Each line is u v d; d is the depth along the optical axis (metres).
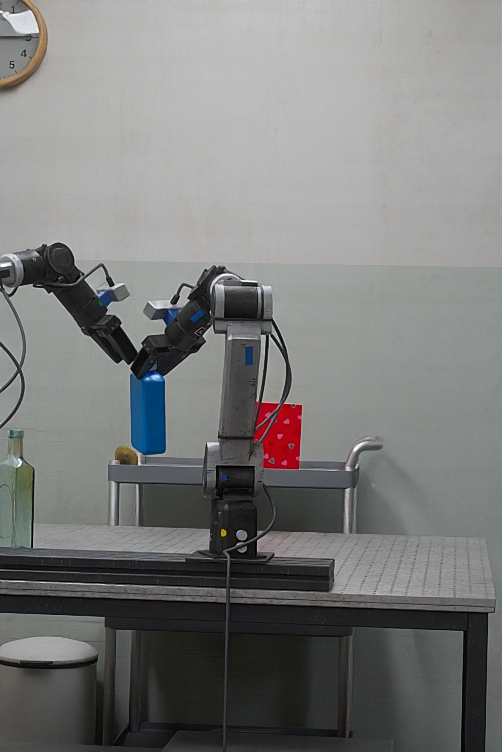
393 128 4.307
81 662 4.126
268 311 2.726
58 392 4.374
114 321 2.999
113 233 4.364
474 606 2.687
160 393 3.080
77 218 4.372
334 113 4.319
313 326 4.322
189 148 4.349
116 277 4.363
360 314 4.312
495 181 4.286
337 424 4.316
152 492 4.354
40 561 2.779
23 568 2.790
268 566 2.736
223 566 2.744
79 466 4.369
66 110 4.375
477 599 2.685
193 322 3.002
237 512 2.753
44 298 4.378
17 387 4.383
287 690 4.324
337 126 4.319
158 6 4.357
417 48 4.303
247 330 2.715
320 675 4.318
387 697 4.304
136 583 2.761
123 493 4.360
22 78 4.352
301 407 3.920
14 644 4.171
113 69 4.366
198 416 4.345
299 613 2.728
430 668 4.295
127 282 4.361
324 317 4.320
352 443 4.313
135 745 4.136
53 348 4.376
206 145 4.346
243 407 2.740
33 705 4.086
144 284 4.357
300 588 2.730
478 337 4.288
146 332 4.356
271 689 4.327
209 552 2.795
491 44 4.288
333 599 2.711
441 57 4.298
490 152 4.288
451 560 3.241
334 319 4.318
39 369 4.378
